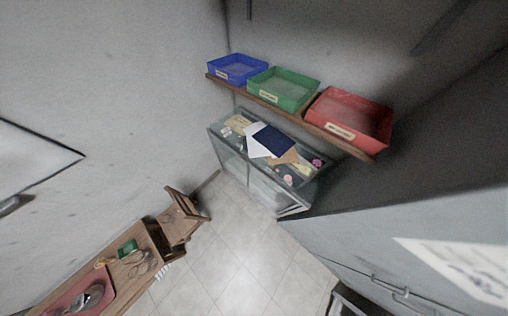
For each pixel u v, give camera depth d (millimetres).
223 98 979
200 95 806
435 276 289
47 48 324
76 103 423
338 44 427
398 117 441
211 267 1160
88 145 515
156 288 1063
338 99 518
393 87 402
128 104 544
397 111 433
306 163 747
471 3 238
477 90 236
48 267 659
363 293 840
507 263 172
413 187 234
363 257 490
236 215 1430
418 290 375
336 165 782
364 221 345
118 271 798
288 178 683
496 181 143
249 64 708
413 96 383
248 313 993
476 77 256
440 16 271
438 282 295
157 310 987
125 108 544
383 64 384
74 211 612
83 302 637
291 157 752
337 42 425
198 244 1262
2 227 441
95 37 375
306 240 950
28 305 685
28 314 667
